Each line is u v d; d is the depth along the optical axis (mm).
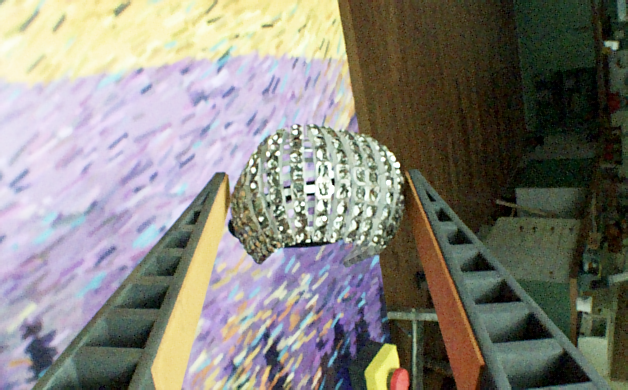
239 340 518
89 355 85
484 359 85
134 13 408
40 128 341
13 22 319
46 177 346
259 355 544
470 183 3477
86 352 86
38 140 340
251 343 533
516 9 4719
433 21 2933
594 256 2498
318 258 635
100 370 85
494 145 3999
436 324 2975
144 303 107
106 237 390
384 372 681
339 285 675
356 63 2195
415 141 2702
